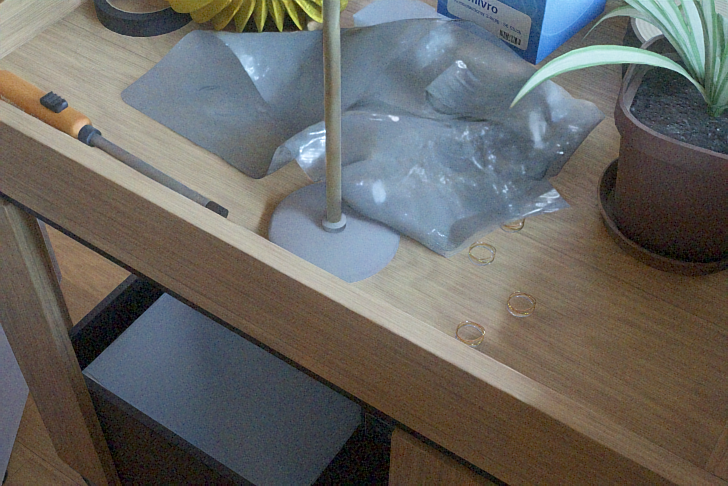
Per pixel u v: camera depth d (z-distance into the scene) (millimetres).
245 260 675
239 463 1144
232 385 1195
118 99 852
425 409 662
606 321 694
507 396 596
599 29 930
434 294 709
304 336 695
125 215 736
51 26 923
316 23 931
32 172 782
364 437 1206
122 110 842
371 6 951
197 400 1173
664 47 720
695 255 715
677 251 718
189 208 695
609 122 839
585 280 720
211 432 1156
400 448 718
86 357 1190
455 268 726
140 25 903
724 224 680
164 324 1216
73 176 745
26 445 1446
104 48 901
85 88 862
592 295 710
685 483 554
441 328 688
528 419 598
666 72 713
